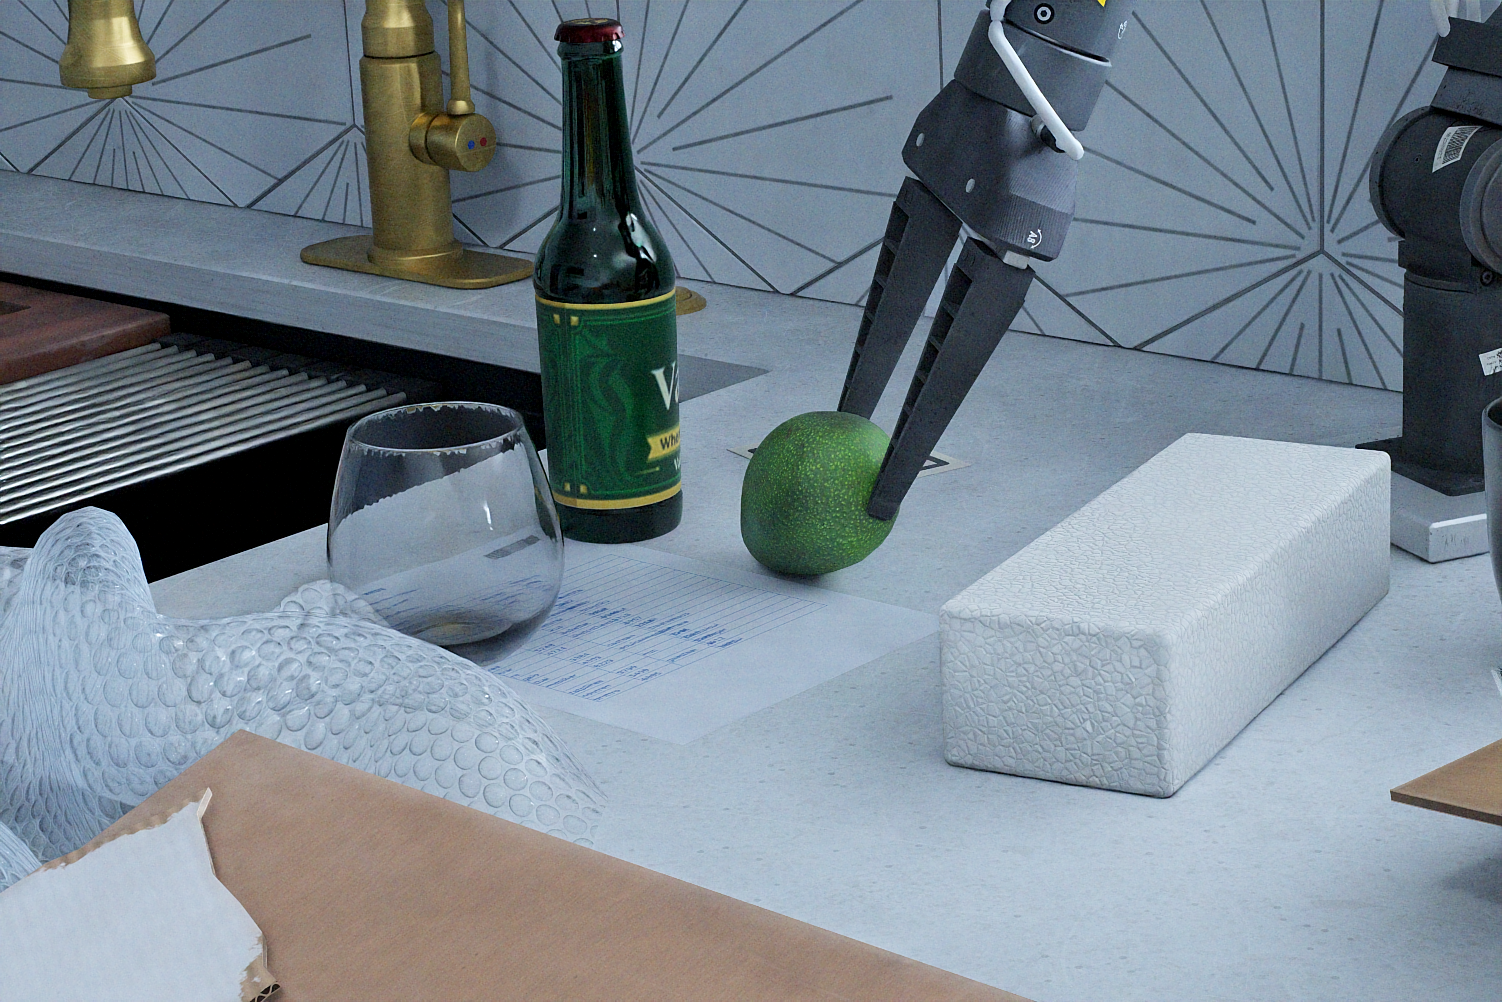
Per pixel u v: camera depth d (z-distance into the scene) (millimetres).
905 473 1363
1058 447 1602
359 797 634
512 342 1902
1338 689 1272
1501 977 1028
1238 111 1685
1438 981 1027
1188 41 1695
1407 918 1072
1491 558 1276
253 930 596
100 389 1982
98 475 1799
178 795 658
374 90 1988
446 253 2018
